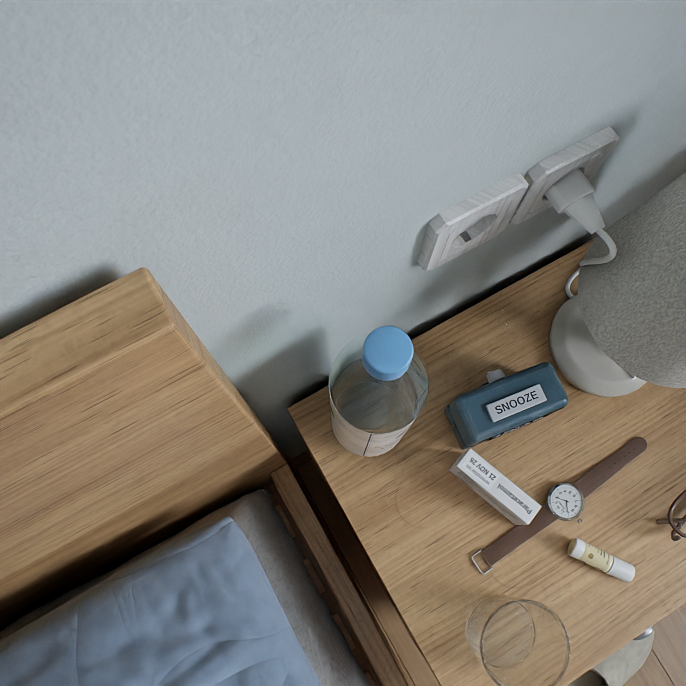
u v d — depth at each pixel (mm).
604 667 1030
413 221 413
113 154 211
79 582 803
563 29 291
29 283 250
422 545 627
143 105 198
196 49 189
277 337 480
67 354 249
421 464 651
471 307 702
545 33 286
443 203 412
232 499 853
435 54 257
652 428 663
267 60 210
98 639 549
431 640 601
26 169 195
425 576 619
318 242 364
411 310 625
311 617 703
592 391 661
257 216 301
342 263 414
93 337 251
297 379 632
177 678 539
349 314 526
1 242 220
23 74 164
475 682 590
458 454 654
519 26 270
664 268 431
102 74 179
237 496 852
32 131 183
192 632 561
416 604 611
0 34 150
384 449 587
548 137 404
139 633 556
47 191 210
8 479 309
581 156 440
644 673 1094
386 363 382
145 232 263
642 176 633
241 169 259
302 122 252
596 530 632
